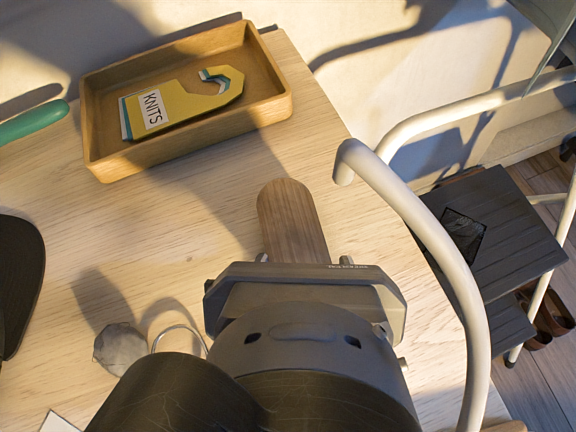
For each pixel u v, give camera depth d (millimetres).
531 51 715
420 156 946
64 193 358
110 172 342
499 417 238
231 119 346
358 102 668
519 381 920
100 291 306
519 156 1198
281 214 289
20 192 364
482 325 100
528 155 1225
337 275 201
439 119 383
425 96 726
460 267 96
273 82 391
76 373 274
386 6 500
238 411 75
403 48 587
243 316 140
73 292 307
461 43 623
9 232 335
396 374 118
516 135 1186
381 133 786
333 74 584
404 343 269
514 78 784
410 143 869
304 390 91
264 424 79
